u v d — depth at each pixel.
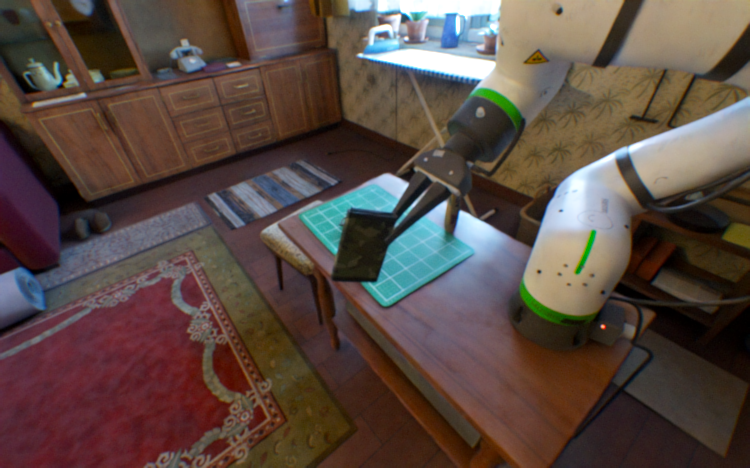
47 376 1.355
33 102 1.999
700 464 1.011
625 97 1.462
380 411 1.183
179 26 2.490
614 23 0.338
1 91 2.099
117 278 1.794
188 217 2.229
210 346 1.426
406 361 1.012
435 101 2.319
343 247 0.512
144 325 1.534
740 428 1.081
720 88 1.226
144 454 1.109
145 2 2.310
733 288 1.302
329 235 0.911
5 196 1.591
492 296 0.717
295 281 1.712
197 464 1.078
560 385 0.559
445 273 0.778
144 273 1.814
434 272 0.779
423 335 0.650
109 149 2.240
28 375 1.363
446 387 0.567
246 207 2.291
